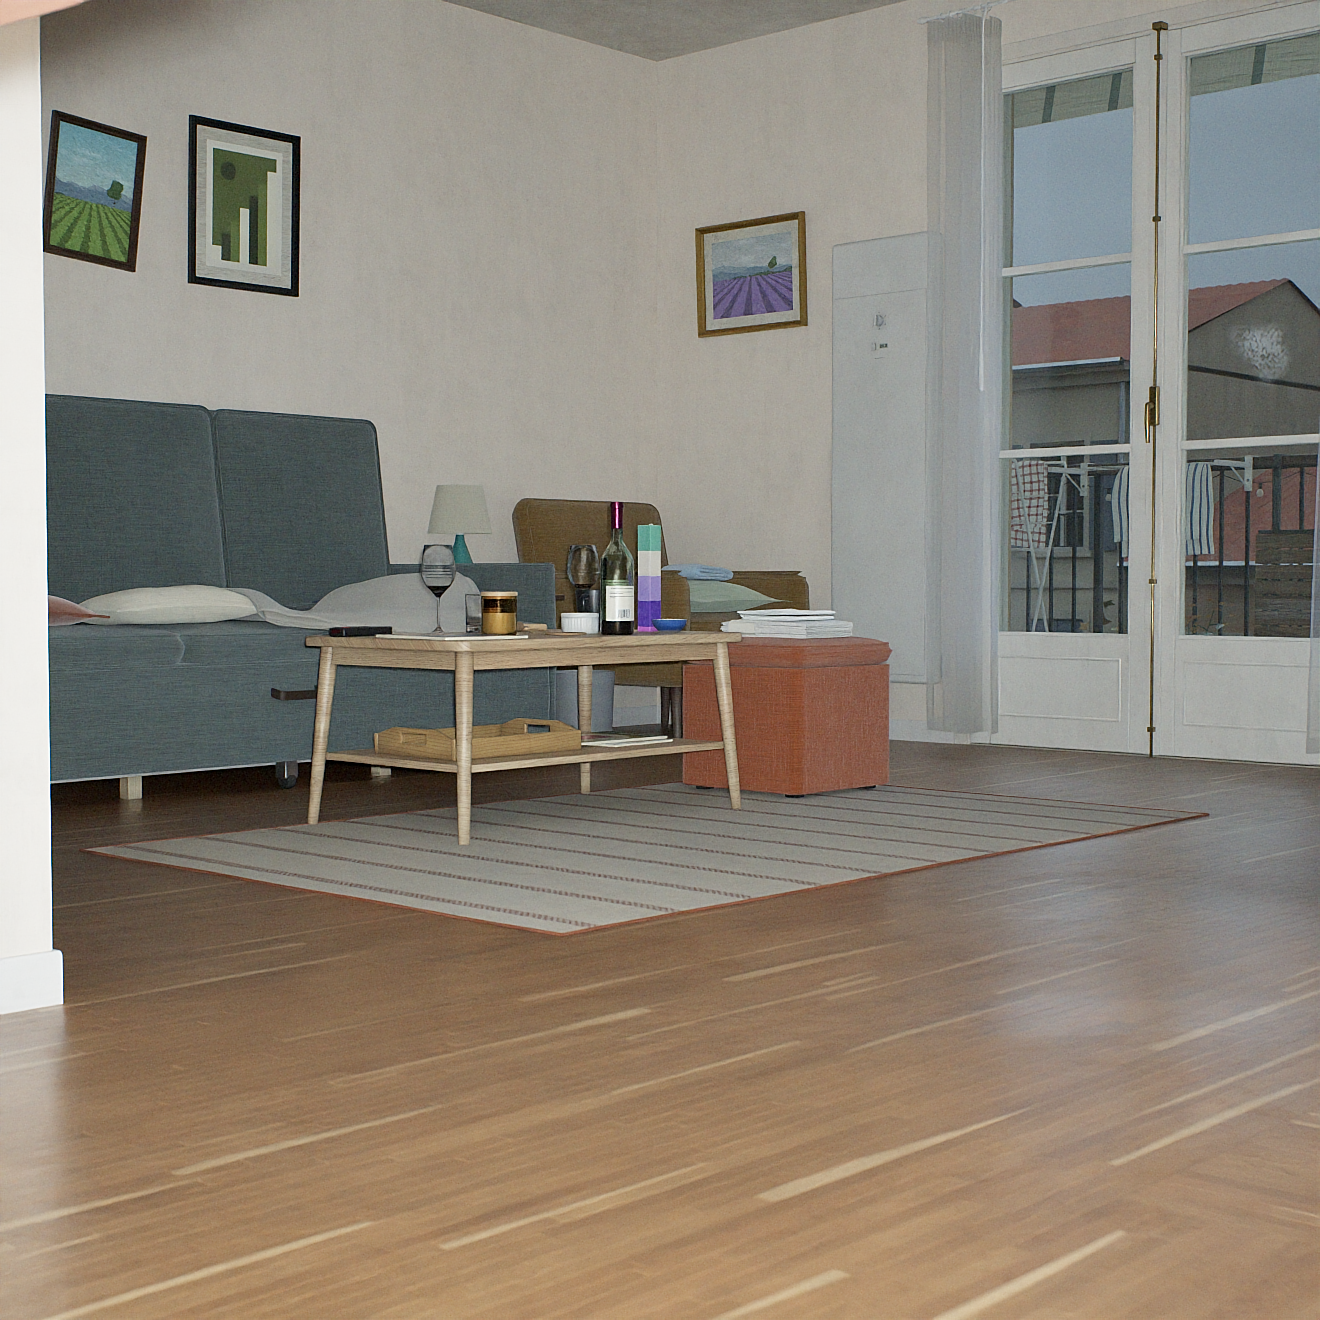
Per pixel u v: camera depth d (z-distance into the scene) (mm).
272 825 4386
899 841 4083
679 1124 1982
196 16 5901
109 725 4718
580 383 7136
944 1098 2081
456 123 6666
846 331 6692
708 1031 2389
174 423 5738
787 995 2596
